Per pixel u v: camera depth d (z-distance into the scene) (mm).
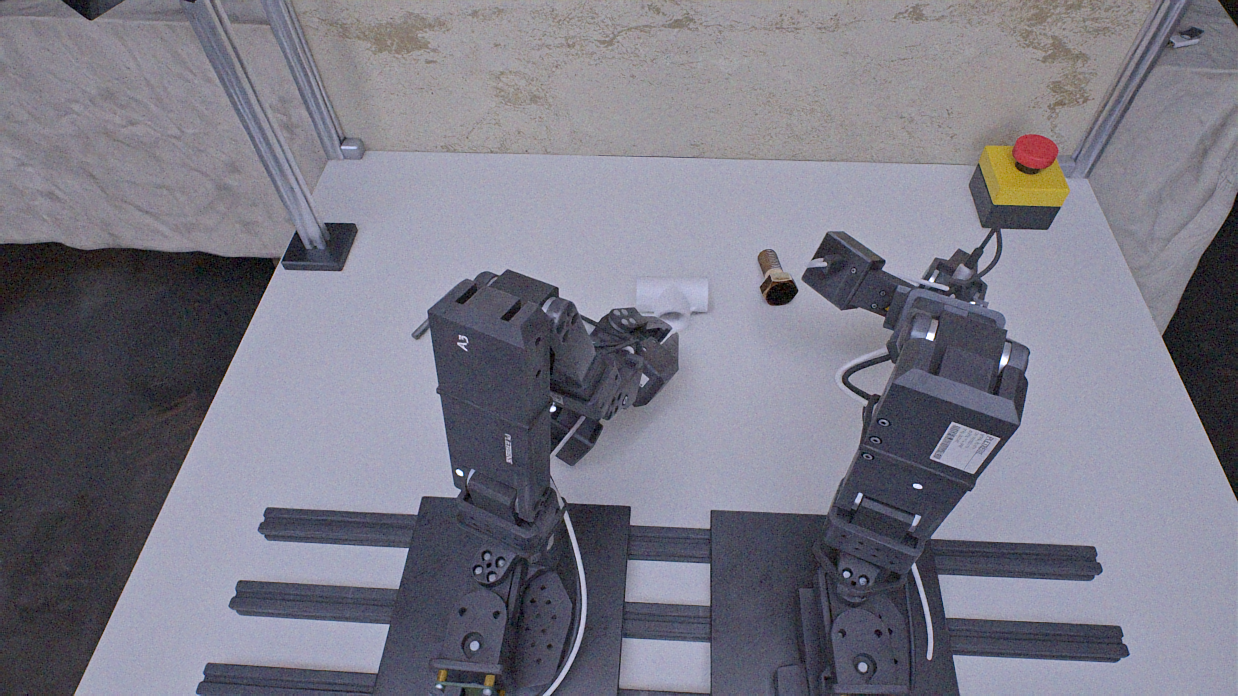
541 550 444
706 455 607
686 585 542
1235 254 1843
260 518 580
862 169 820
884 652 415
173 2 1138
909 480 365
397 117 817
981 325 329
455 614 433
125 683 506
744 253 745
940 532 563
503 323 329
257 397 649
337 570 553
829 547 472
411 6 714
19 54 1168
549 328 353
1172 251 1120
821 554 448
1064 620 522
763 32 714
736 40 722
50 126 1276
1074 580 537
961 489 351
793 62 737
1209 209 1078
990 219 750
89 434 1580
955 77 740
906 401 317
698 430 621
